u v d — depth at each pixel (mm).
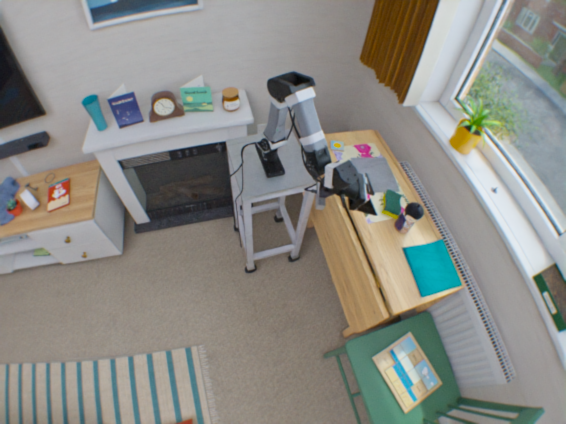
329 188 823
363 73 1492
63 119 1237
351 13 1174
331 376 1360
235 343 1441
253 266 1589
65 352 1311
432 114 1100
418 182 1202
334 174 779
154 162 1397
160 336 1430
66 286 1530
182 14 1020
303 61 1358
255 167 1118
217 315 1520
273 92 802
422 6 824
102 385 1242
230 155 1149
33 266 1576
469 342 914
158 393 1259
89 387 1225
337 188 805
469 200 966
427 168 1182
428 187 1199
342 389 1322
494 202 850
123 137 1192
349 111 1719
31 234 1204
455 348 1002
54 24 862
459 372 972
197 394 1276
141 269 1638
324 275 1682
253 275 1663
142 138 1204
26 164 1366
